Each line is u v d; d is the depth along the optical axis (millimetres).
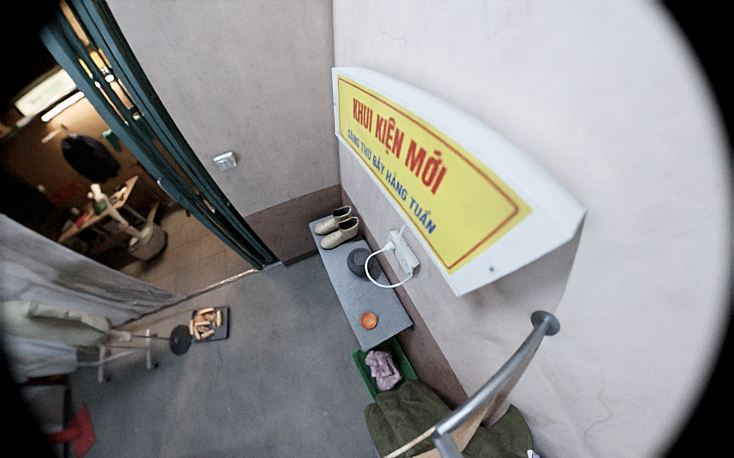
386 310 943
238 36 392
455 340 568
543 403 246
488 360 418
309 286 1769
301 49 523
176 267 1735
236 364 1280
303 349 1430
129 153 1434
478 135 212
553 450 205
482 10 146
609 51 66
